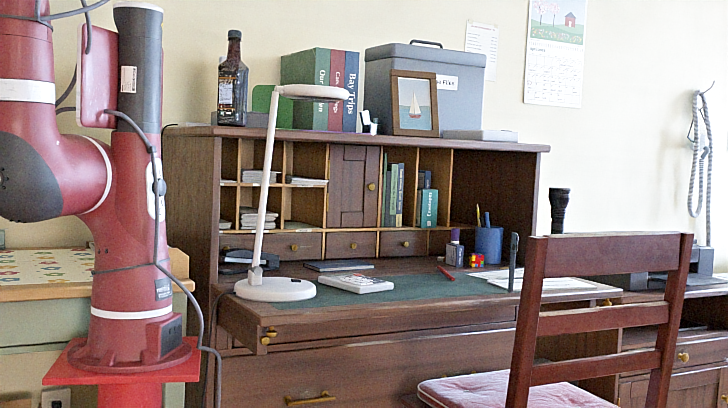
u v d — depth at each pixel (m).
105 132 1.892
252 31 2.060
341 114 1.901
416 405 1.656
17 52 1.006
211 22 2.001
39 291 1.313
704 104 2.952
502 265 1.974
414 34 2.319
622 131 2.809
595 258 1.357
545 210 2.652
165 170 1.911
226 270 1.658
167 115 1.965
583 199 2.740
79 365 1.167
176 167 1.804
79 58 1.101
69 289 1.337
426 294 1.524
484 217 2.145
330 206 1.922
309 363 1.668
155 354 1.196
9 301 1.293
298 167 2.066
